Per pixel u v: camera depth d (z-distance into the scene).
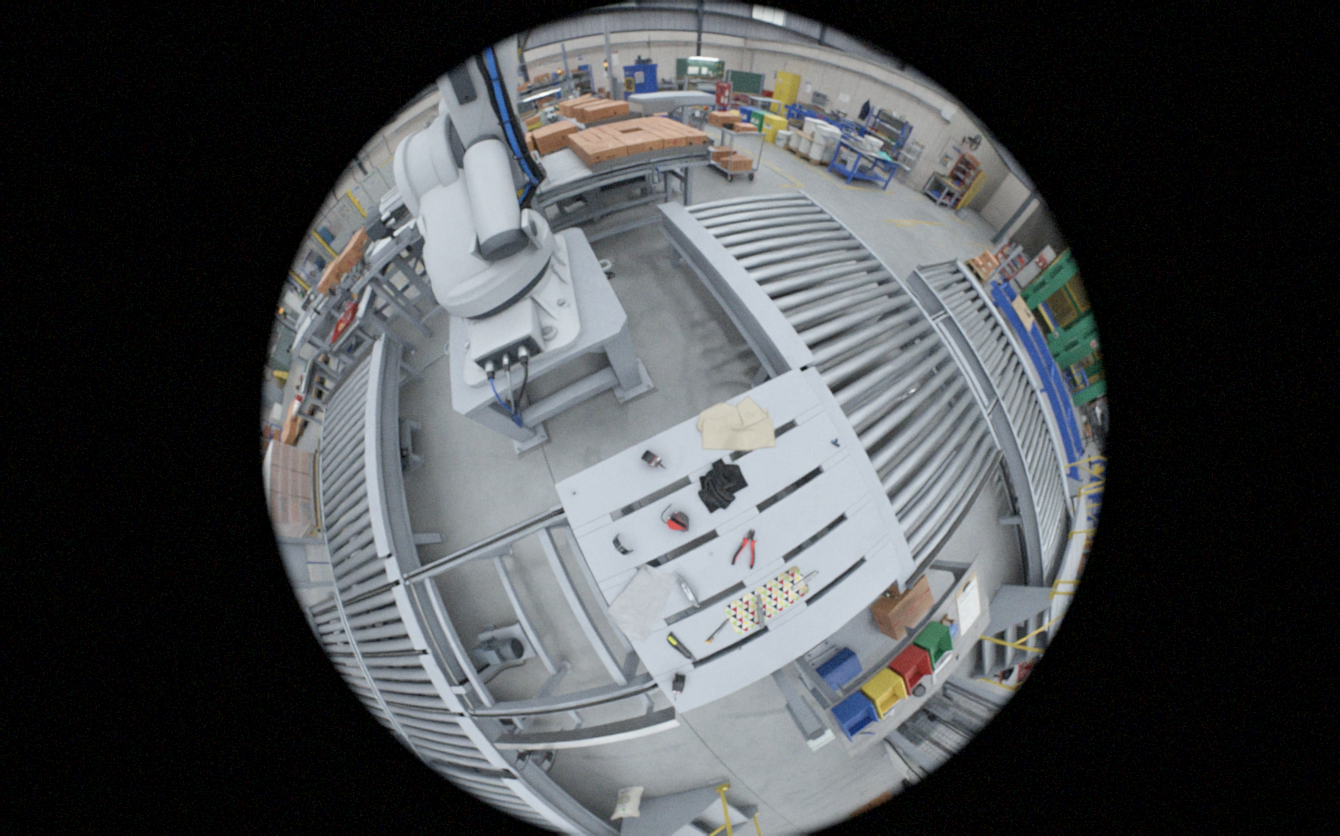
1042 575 0.914
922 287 1.844
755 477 1.039
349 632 0.668
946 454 1.266
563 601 1.526
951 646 0.612
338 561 0.885
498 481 1.749
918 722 0.861
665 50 3.518
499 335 0.991
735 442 1.076
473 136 0.444
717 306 2.224
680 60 4.043
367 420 1.180
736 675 0.798
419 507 1.634
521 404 1.928
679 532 0.974
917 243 2.949
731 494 0.993
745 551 0.956
